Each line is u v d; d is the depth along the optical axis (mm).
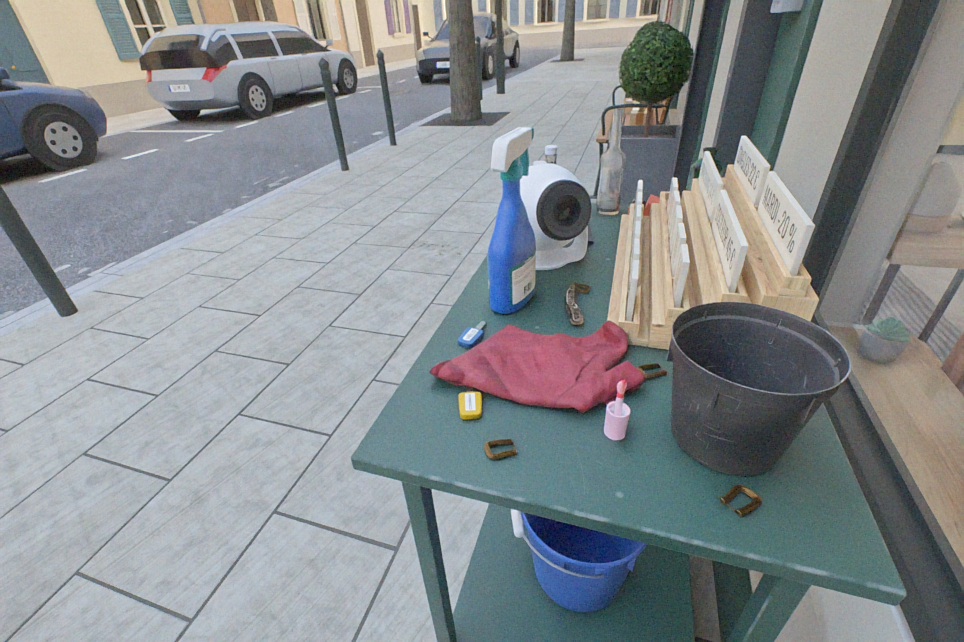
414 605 1095
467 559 1181
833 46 952
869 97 939
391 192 3901
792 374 475
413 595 1114
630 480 465
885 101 935
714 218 739
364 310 2272
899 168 1026
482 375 590
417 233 3085
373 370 1864
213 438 1600
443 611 735
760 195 735
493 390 573
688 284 706
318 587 1144
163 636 1070
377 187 4050
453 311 762
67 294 2386
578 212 772
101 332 2246
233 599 1132
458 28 5957
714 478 461
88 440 1627
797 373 470
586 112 6582
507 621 860
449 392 594
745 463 446
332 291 2463
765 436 416
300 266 2754
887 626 663
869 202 1077
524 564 949
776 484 451
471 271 2558
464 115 6496
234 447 1556
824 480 452
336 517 1307
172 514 1348
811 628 641
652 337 636
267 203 3851
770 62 1178
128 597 1153
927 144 988
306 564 1196
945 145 3839
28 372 1999
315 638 1048
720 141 1308
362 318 2210
